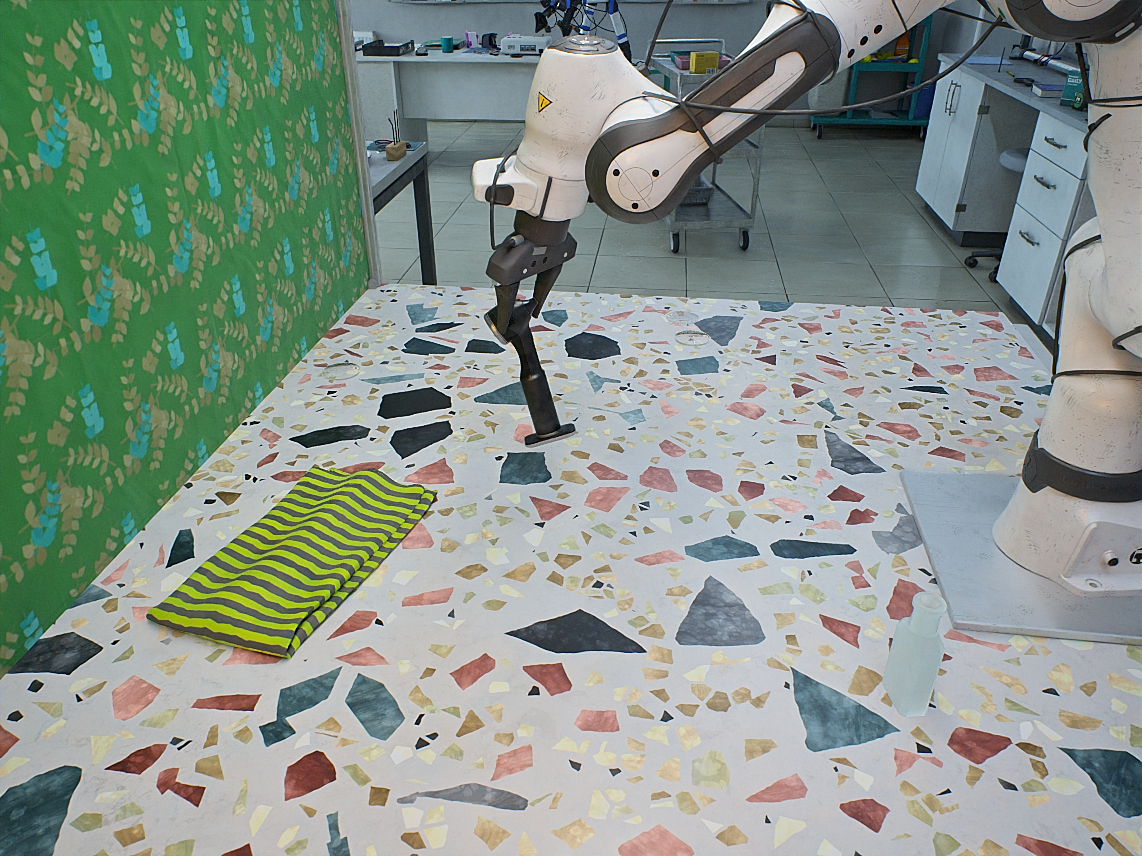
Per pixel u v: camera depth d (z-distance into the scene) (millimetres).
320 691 859
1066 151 3213
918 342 1576
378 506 1117
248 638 898
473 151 6530
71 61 916
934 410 1353
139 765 784
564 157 896
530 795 754
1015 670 878
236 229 1275
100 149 970
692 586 993
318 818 736
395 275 4181
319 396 1405
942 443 1266
